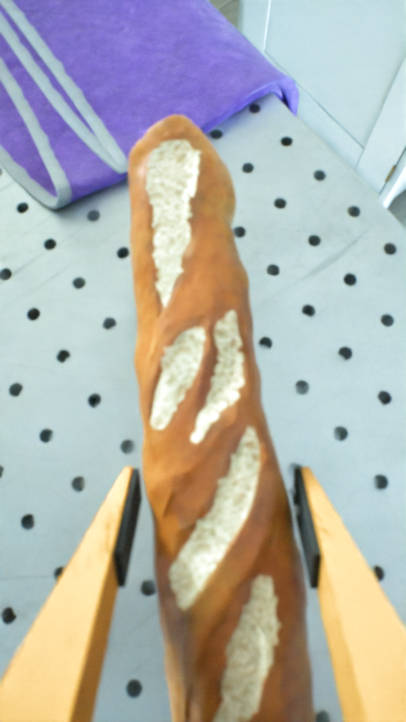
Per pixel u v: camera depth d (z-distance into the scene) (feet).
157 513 0.449
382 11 2.306
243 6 3.108
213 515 0.439
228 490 0.443
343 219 0.783
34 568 0.658
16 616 0.643
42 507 0.678
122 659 0.628
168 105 0.819
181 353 0.483
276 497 0.441
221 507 0.439
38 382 0.725
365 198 0.792
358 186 0.798
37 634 0.321
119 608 0.643
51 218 0.795
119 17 0.871
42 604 0.646
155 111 0.817
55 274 0.769
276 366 0.723
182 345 0.486
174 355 0.483
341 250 0.769
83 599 0.345
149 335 0.502
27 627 0.640
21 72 0.858
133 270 0.544
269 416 0.704
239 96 0.809
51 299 0.758
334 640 0.344
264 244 0.775
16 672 0.298
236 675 0.402
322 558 0.384
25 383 0.725
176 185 0.544
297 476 0.467
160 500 0.447
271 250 0.772
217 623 0.407
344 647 0.317
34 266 0.774
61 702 0.282
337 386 0.713
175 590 0.427
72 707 0.279
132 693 0.628
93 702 0.325
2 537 0.669
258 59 0.846
